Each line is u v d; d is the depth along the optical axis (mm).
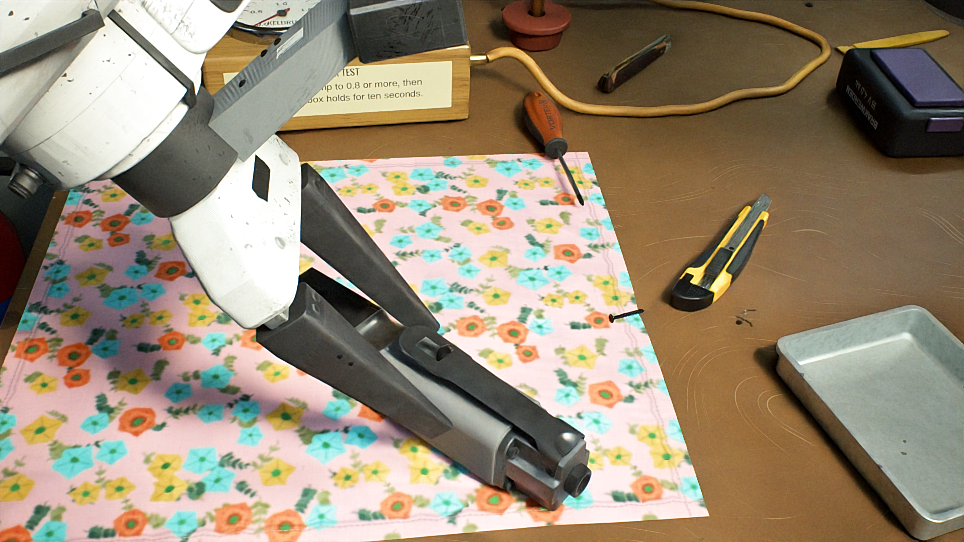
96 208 676
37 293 606
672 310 614
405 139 761
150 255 638
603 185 720
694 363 578
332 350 419
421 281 627
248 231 392
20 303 599
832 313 617
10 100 252
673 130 784
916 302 628
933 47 917
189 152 383
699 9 960
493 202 697
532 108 759
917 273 651
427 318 535
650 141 770
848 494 506
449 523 483
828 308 621
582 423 537
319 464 509
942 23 959
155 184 385
